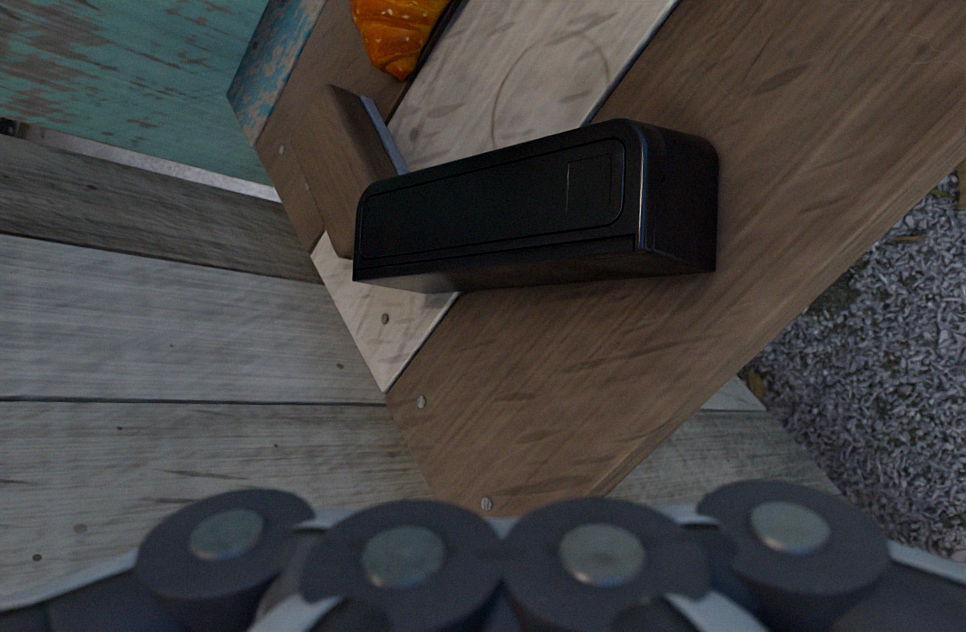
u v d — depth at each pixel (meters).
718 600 0.054
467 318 0.350
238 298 0.520
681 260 0.240
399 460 0.492
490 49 0.354
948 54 0.214
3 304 0.395
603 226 0.235
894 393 0.956
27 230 0.447
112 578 0.060
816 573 0.056
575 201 0.243
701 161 0.250
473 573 0.057
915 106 0.219
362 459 0.471
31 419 0.354
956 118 0.211
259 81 0.523
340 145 0.376
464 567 0.058
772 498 0.066
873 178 0.226
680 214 0.239
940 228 0.935
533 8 0.336
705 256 0.252
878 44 0.228
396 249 0.309
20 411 0.354
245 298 0.525
